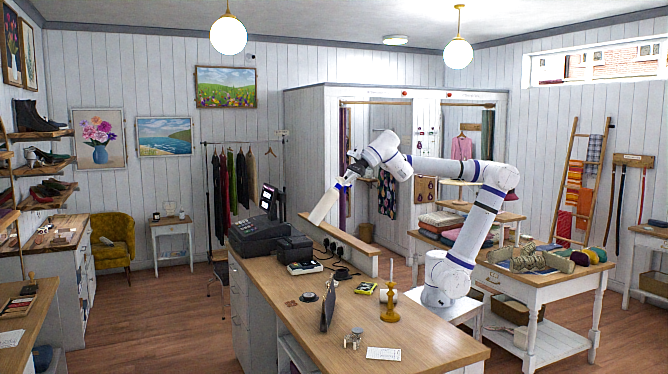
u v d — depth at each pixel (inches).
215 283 182.85
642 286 150.22
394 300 77.80
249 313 103.35
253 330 104.40
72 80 176.70
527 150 207.46
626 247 166.56
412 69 248.61
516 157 213.88
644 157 157.40
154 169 195.91
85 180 184.14
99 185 186.83
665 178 151.84
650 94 154.42
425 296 96.15
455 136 251.42
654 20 150.92
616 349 127.45
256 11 160.97
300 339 66.65
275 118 217.42
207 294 169.24
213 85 200.89
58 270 123.23
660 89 151.12
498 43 218.01
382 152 81.84
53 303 92.89
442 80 258.94
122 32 181.94
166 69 192.14
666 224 147.86
